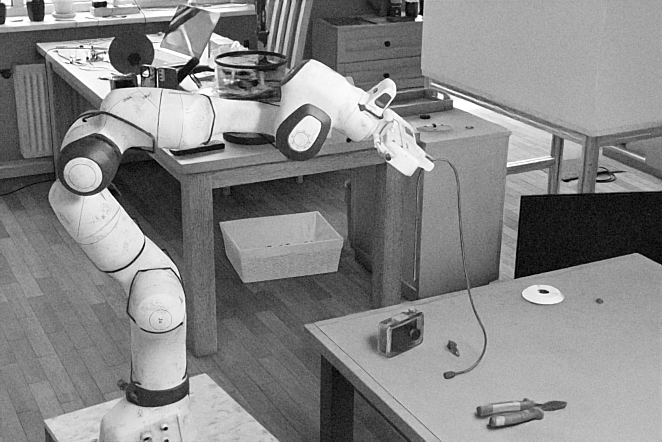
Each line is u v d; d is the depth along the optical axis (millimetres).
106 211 1968
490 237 4185
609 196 3269
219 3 5976
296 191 5465
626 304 2491
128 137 1885
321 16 6172
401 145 1882
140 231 2039
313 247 4393
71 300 4185
